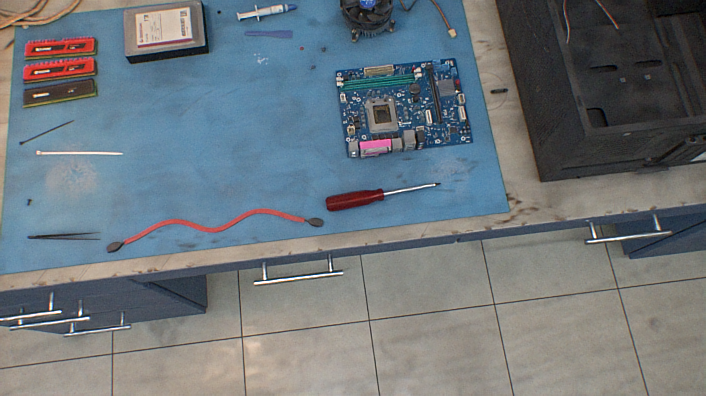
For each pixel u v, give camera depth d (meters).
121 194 0.939
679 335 1.690
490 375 1.655
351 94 0.993
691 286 1.736
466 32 1.037
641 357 1.670
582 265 1.758
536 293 1.731
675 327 1.697
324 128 0.976
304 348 1.682
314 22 1.046
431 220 0.923
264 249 0.911
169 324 1.706
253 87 1.003
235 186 0.943
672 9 1.011
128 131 0.976
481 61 1.021
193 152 0.963
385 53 1.024
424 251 1.775
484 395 1.638
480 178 0.946
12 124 0.981
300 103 0.992
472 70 1.012
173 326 1.704
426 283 1.742
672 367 1.660
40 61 1.021
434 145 0.963
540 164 0.931
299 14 1.051
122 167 0.955
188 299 1.388
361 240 0.915
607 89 0.981
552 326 1.699
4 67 1.021
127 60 1.021
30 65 1.019
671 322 1.702
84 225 0.923
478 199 0.934
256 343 1.687
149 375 1.659
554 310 1.714
